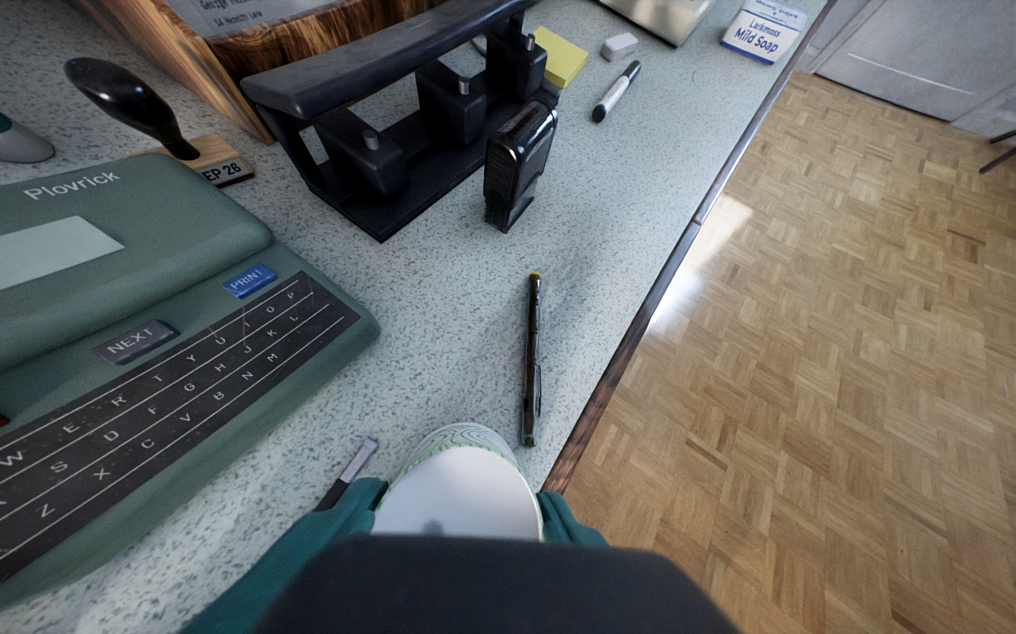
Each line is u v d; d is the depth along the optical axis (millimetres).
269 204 238
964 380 1315
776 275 1411
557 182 310
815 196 1693
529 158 212
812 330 1309
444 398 202
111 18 245
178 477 140
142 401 143
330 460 177
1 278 139
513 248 265
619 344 247
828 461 1076
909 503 1066
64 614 146
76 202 156
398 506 88
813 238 1553
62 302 139
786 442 1077
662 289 276
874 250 1576
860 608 916
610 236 292
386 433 188
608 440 966
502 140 195
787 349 1246
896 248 1602
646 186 332
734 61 468
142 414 141
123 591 150
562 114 356
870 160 1889
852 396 1203
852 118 2049
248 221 168
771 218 1570
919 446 1160
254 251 173
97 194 159
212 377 150
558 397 217
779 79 466
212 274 165
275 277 174
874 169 1858
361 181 236
